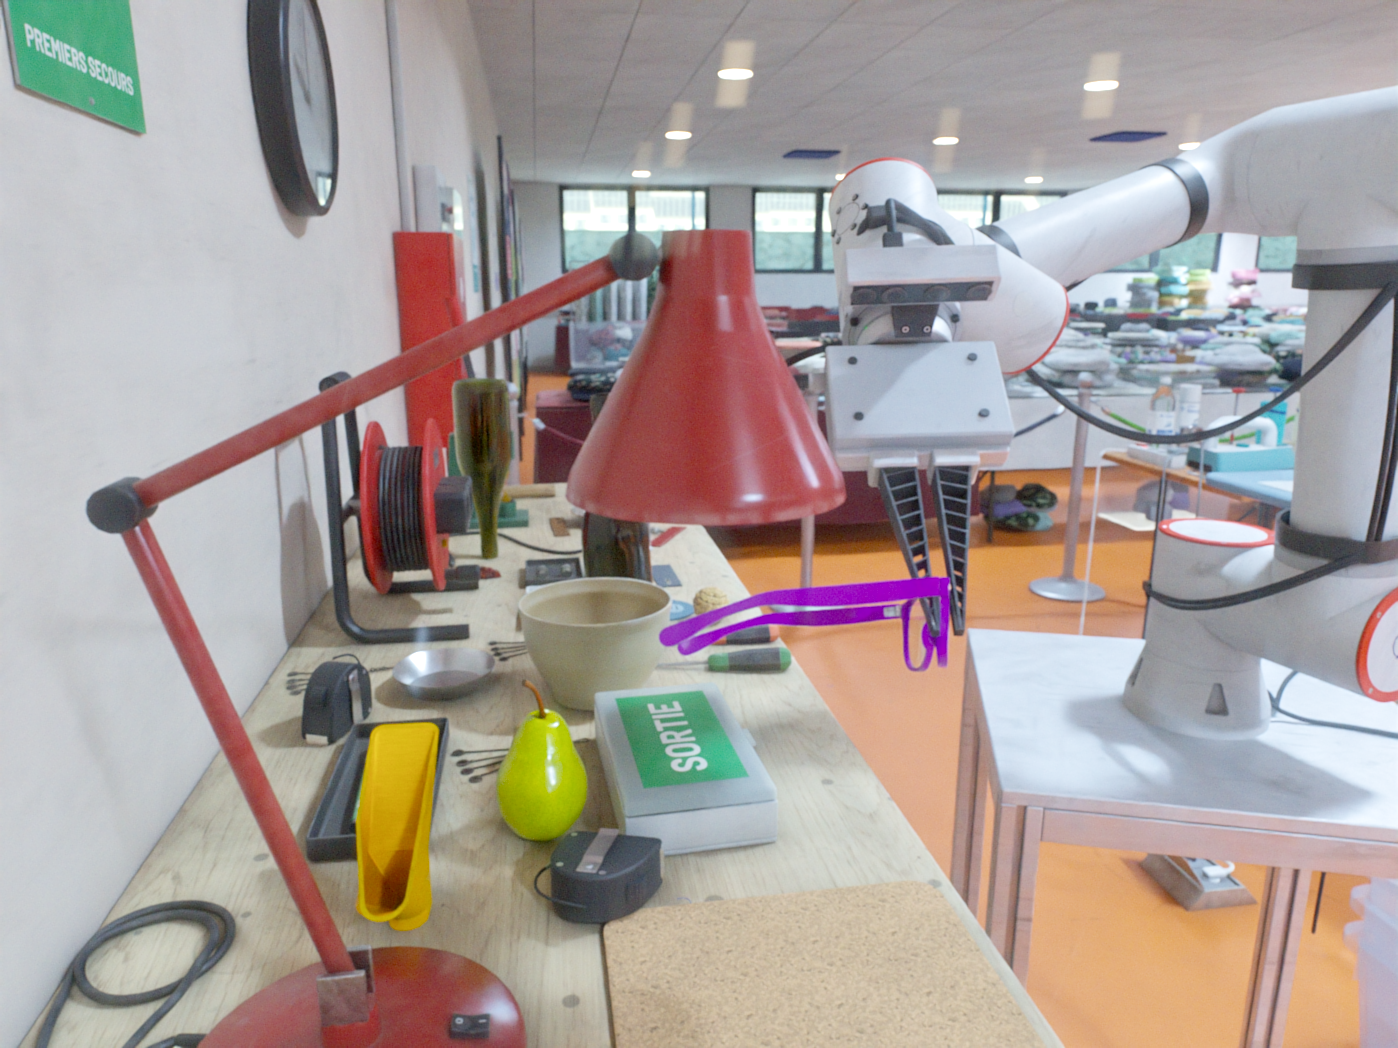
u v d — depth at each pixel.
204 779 0.846
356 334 1.680
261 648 1.053
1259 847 0.881
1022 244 0.812
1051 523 5.287
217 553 0.925
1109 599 4.119
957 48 6.426
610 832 0.692
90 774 0.654
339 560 1.144
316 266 1.394
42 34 0.622
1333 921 2.031
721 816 0.731
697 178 14.097
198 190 0.913
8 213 0.581
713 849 0.737
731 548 4.940
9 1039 0.547
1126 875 2.192
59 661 0.619
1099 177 14.131
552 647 0.938
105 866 0.671
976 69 7.052
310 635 1.196
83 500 0.660
